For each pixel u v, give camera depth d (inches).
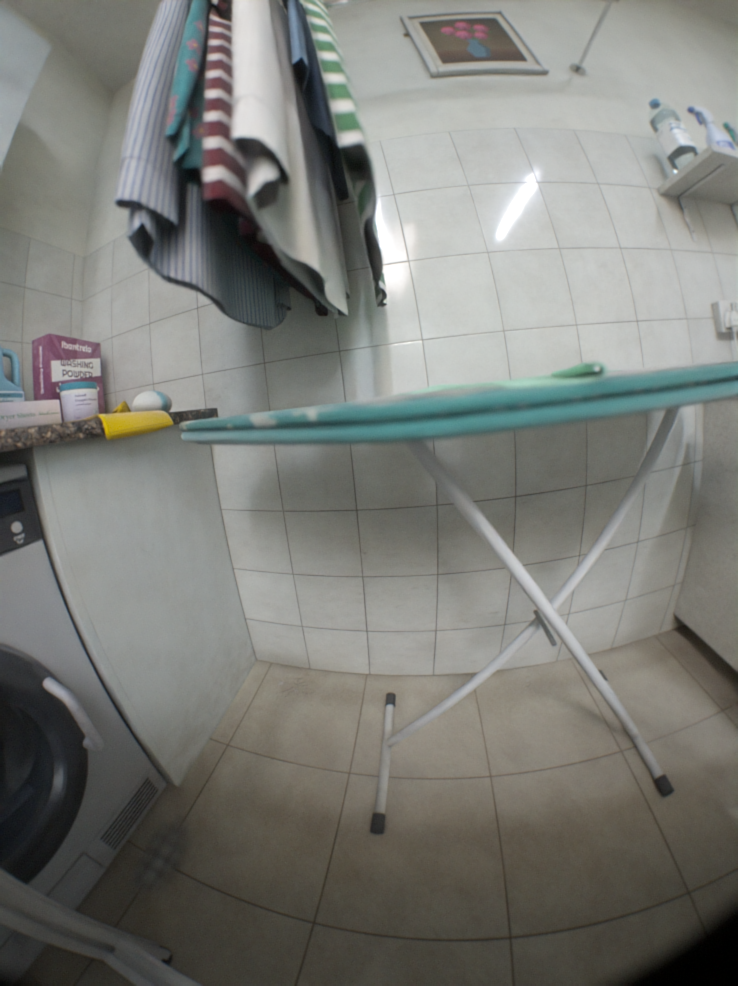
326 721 22.59
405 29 22.70
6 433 10.90
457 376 25.25
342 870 7.57
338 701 25.20
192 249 13.11
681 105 13.20
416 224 25.25
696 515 17.95
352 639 29.07
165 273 12.46
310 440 11.39
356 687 26.97
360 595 28.57
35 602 11.68
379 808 12.13
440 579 26.33
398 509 27.19
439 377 25.68
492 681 23.41
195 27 8.74
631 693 14.24
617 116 17.16
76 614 13.69
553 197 21.25
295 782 15.65
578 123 19.01
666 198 16.95
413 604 27.13
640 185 17.86
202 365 31.87
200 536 27.78
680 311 18.06
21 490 12.61
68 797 6.42
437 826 9.95
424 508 26.54
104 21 21.38
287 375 29.34
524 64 19.16
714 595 13.23
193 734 18.58
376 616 28.22
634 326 20.00
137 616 18.07
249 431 13.65
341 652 29.51
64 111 27.77
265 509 30.77
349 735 20.55
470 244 24.08
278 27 11.54
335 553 29.03
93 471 17.44
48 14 15.67
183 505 26.19
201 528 28.17
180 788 14.03
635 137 16.93
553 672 21.44
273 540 30.76
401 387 26.61
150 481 22.65
